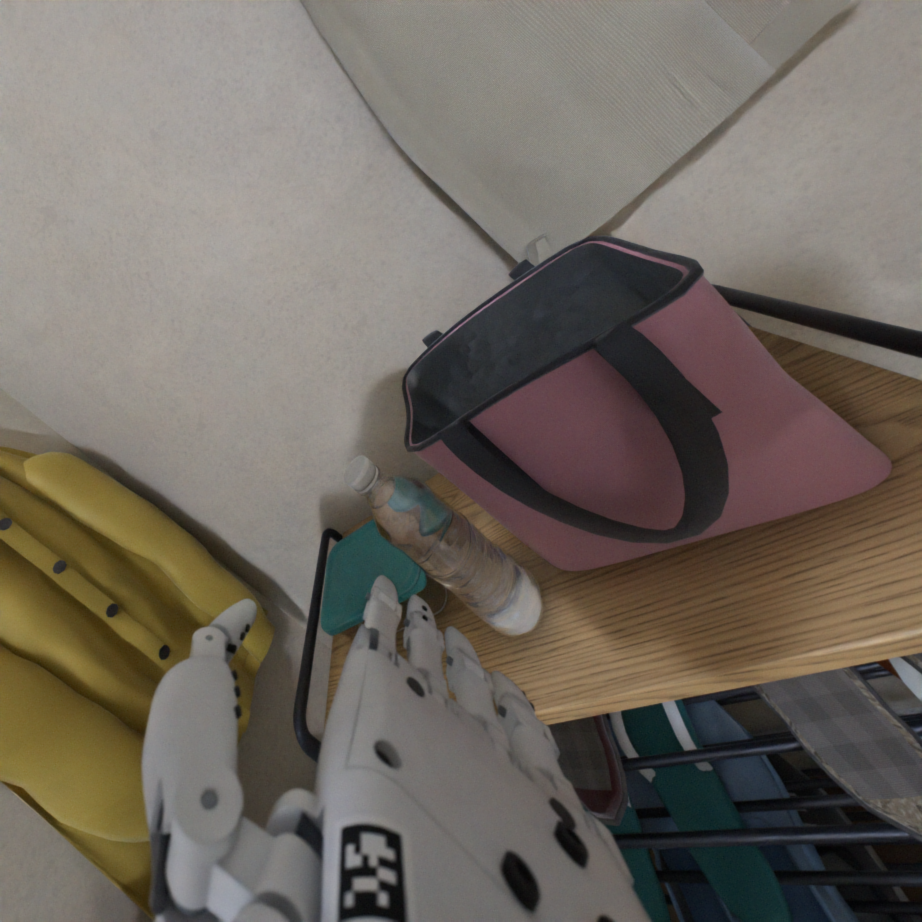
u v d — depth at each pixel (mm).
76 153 513
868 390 237
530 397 244
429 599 394
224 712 91
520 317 365
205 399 622
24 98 502
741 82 273
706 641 219
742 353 202
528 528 290
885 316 358
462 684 133
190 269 536
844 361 256
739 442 212
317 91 410
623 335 197
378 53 344
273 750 606
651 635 239
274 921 56
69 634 498
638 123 305
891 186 324
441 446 286
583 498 253
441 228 430
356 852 60
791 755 571
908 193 323
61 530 589
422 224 433
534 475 261
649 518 245
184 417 650
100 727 445
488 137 335
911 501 196
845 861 447
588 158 317
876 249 341
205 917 65
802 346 282
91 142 501
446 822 69
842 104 313
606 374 222
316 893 62
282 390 574
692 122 291
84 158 513
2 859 391
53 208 557
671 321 202
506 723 130
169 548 652
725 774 462
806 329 377
